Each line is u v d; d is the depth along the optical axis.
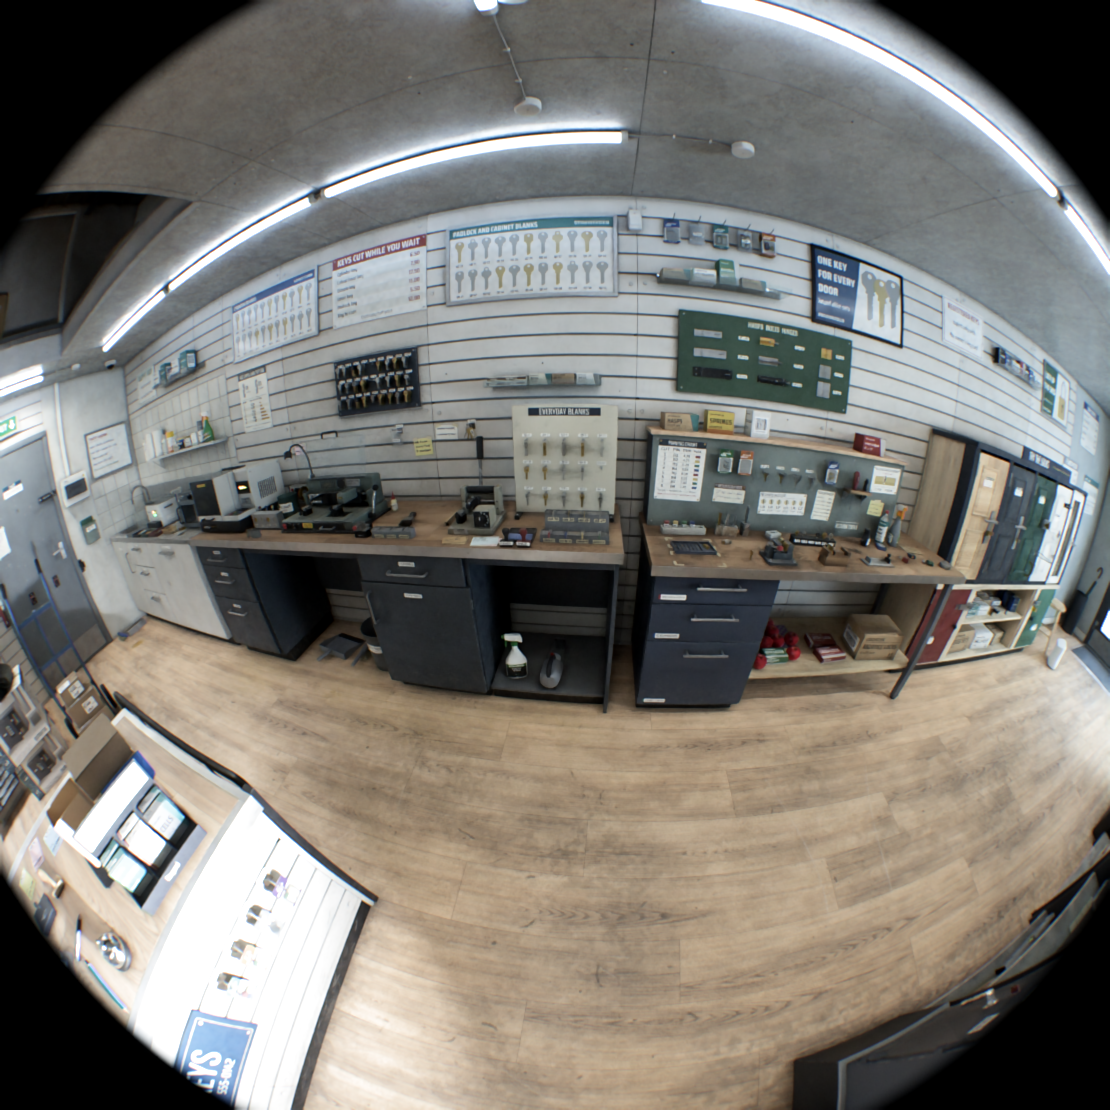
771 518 1.614
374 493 1.653
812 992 0.463
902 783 1.113
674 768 1.447
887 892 0.695
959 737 1.206
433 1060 0.356
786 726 1.581
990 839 0.621
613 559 1.346
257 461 1.832
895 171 0.450
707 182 0.970
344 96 0.357
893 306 1.182
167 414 1.832
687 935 0.789
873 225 0.864
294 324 1.547
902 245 0.904
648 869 1.041
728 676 1.575
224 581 1.688
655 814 1.252
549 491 1.636
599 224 1.269
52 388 0.867
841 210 0.863
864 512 1.529
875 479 1.447
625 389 1.619
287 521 1.570
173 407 1.804
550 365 1.604
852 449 1.513
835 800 1.154
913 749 1.257
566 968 0.716
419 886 0.953
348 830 1.110
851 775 1.243
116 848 0.200
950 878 0.593
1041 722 0.971
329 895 0.667
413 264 1.405
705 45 0.246
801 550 1.448
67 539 1.320
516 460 1.588
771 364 1.454
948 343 1.172
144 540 1.709
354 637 2.270
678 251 1.294
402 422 1.784
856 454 1.405
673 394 1.602
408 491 1.953
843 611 1.996
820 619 1.975
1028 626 1.444
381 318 1.541
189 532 1.744
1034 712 1.067
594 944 0.794
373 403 1.728
